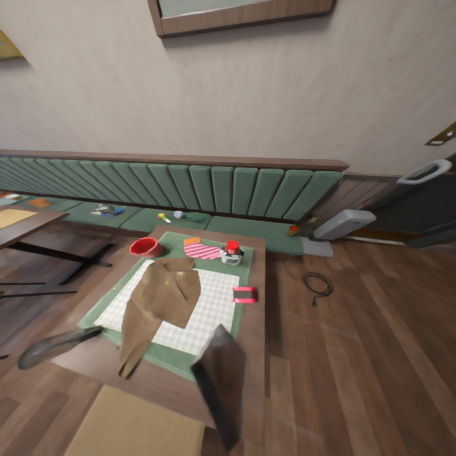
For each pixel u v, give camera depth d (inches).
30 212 31.77
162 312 14.63
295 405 24.27
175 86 22.26
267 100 21.66
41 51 21.52
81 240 58.40
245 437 9.11
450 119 19.72
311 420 23.05
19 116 32.92
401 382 26.12
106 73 22.44
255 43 17.02
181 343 12.90
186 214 46.51
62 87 25.53
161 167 31.50
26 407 24.62
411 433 21.96
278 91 20.50
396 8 13.57
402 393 25.10
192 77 20.91
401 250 51.12
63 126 33.10
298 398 24.86
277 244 34.97
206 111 24.60
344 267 45.87
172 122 27.43
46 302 38.76
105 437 14.20
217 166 29.34
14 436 22.38
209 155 32.65
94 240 58.26
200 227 40.91
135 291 16.01
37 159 38.29
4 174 49.39
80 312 15.19
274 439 21.76
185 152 33.16
